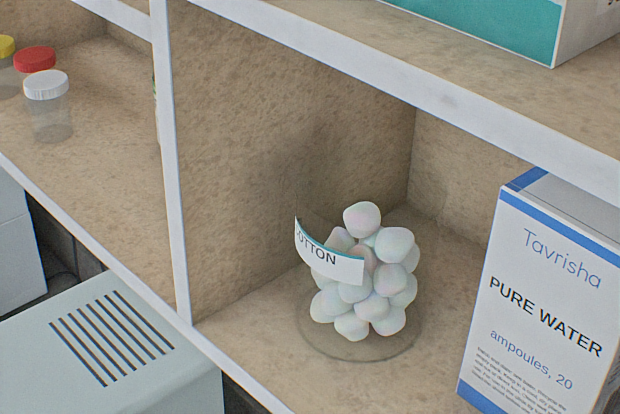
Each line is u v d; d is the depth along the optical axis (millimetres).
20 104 868
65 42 990
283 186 594
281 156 576
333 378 555
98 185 741
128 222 695
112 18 502
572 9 320
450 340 588
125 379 916
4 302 1373
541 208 424
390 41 348
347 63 357
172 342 969
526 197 430
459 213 685
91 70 940
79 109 860
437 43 349
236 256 592
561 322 441
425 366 566
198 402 960
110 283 1054
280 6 379
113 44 1003
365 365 566
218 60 490
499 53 343
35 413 865
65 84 779
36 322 986
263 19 388
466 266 659
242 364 563
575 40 335
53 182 743
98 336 972
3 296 1365
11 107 863
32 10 934
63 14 968
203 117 503
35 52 831
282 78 538
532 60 337
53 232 1487
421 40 351
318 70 561
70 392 894
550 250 428
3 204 1280
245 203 572
